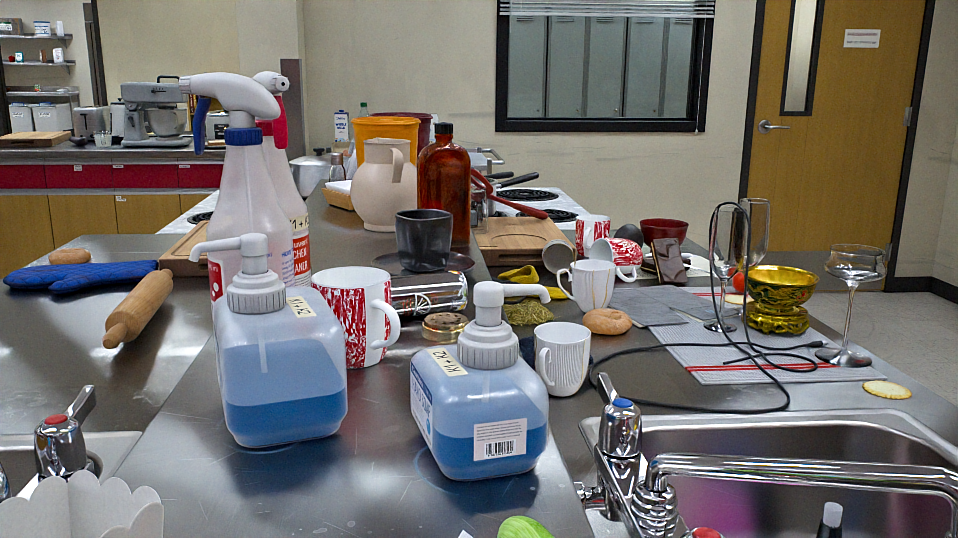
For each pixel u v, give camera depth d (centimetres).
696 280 172.9
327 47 426.8
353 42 427.3
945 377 358.9
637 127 451.2
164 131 420.6
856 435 104.8
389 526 55.0
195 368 82.7
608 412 69.4
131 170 411.7
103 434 99.2
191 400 75.0
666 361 125.9
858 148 467.1
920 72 457.7
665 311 148.7
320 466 63.0
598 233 190.0
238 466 62.9
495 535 54.1
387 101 436.7
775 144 462.2
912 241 485.0
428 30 429.1
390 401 75.1
